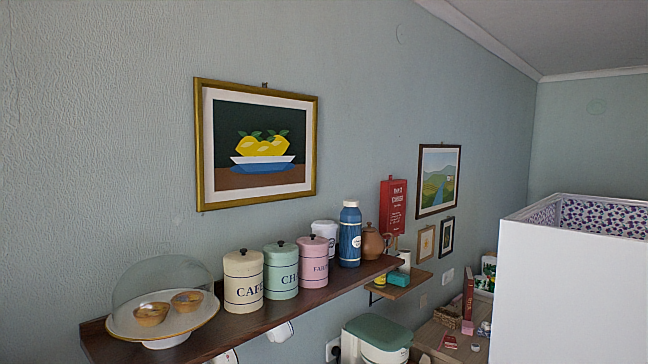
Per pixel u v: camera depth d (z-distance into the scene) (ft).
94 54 2.368
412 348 6.154
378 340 4.126
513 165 10.735
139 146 2.639
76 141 2.341
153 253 2.797
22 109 2.121
